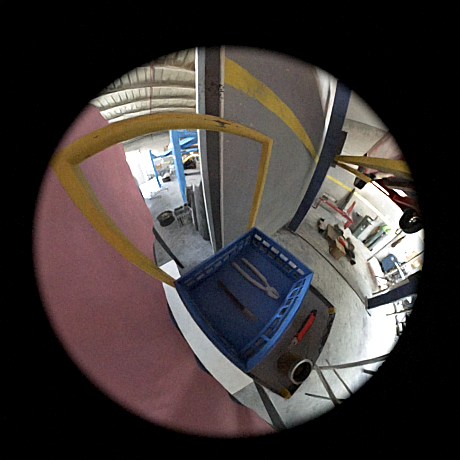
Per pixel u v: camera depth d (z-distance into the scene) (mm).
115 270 102
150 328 113
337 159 419
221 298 301
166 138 5862
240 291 318
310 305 257
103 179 91
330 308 213
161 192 3410
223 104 113
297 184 952
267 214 915
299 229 1775
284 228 1804
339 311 612
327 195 2349
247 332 221
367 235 1399
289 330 210
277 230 1743
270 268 379
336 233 1637
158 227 1753
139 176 2300
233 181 406
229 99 101
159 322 156
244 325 238
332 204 2377
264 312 264
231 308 278
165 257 1285
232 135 230
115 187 155
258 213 777
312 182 964
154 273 177
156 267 185
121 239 90
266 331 201
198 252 1373
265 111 166
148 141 4832
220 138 222
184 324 590
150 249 361
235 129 95
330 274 1059
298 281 298
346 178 1497
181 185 1697
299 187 1080
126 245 100
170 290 782
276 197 799
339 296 767
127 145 3504
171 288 797
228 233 685
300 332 183
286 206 1186
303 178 969
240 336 213
